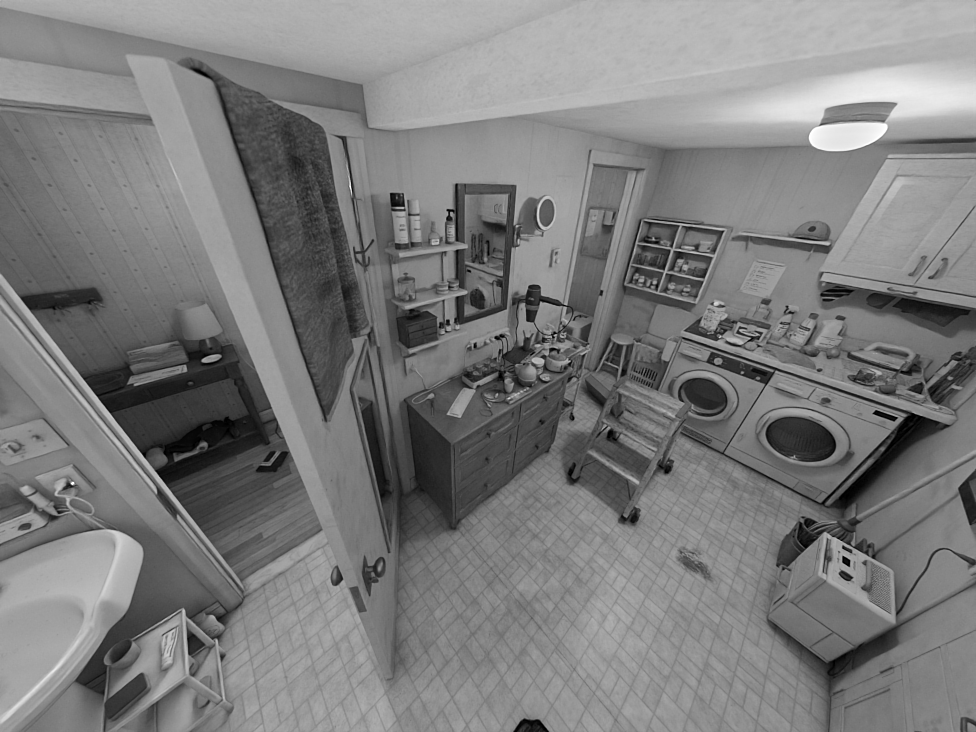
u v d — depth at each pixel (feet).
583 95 1.862
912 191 5.490
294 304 1.826
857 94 3.048
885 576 4.393
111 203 5.442
